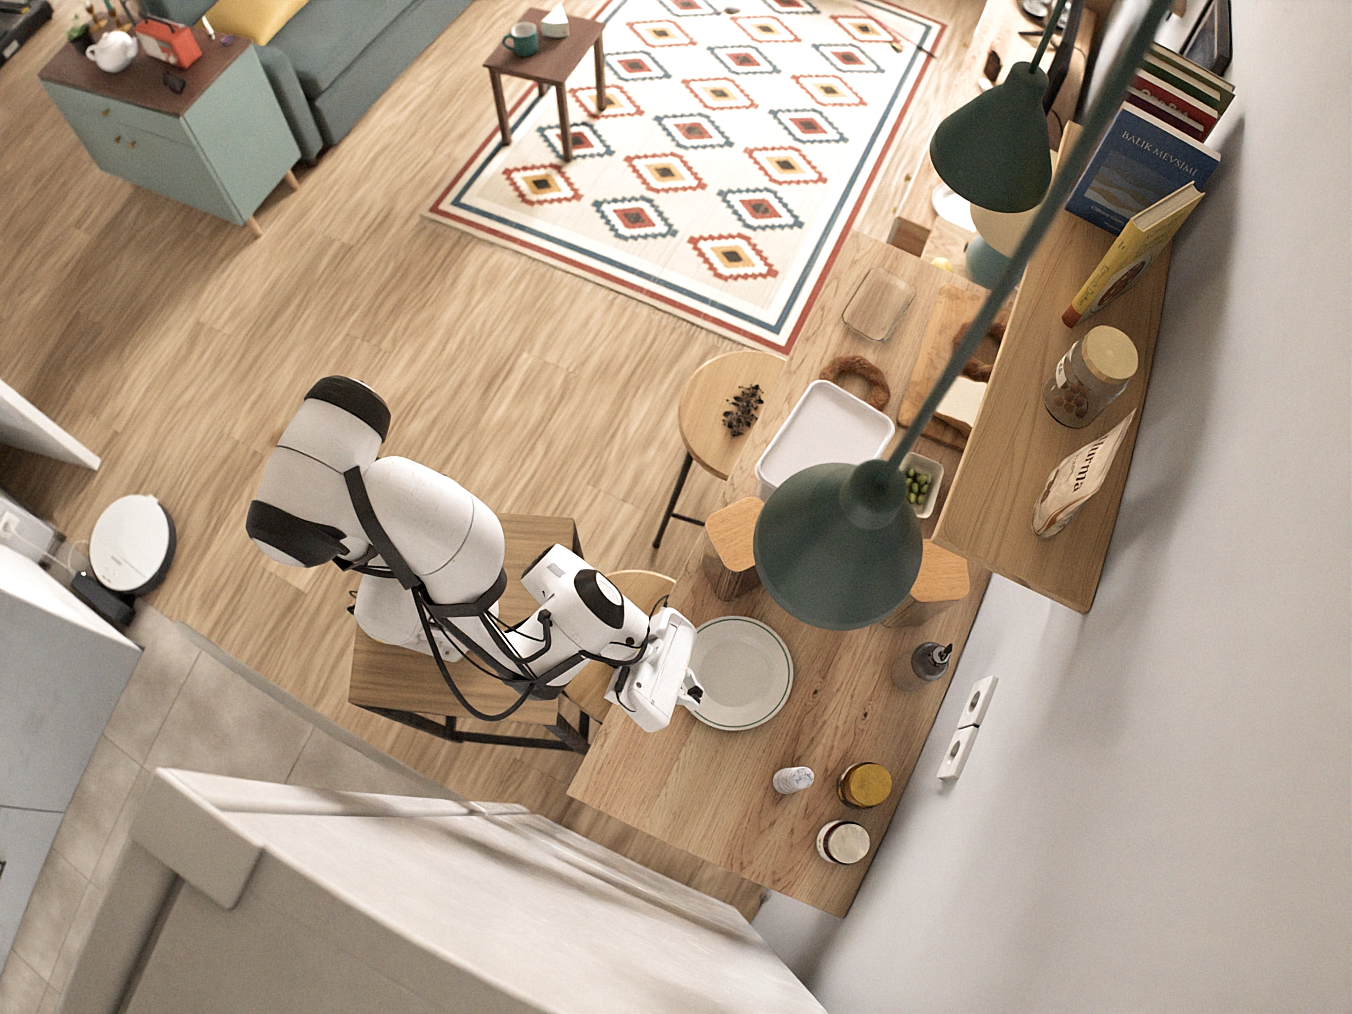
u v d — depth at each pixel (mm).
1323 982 312
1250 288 826
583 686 1755
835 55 3265
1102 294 1051
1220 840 494
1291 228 747
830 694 1488
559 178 3003
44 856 2037
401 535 889
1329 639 470
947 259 2192
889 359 1719
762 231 2926
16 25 3403
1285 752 467
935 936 931
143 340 2783
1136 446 1055
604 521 2564
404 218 2949
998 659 1279
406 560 917
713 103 3144
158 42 2184
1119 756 726
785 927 1747
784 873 1379
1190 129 1013
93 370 2742
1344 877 344
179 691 2356
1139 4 2138
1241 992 376
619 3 3368
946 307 1745
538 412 2684
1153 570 843
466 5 3291
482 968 516
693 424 1958
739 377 2001
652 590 1827
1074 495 904
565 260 2875
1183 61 1015
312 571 2498
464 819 1295
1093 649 919
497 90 2780
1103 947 568
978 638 1454
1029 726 1008
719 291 2836
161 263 2902
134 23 2293
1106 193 1120
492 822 1463
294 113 2713
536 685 1094
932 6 3428
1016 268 411
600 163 3028
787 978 1139
